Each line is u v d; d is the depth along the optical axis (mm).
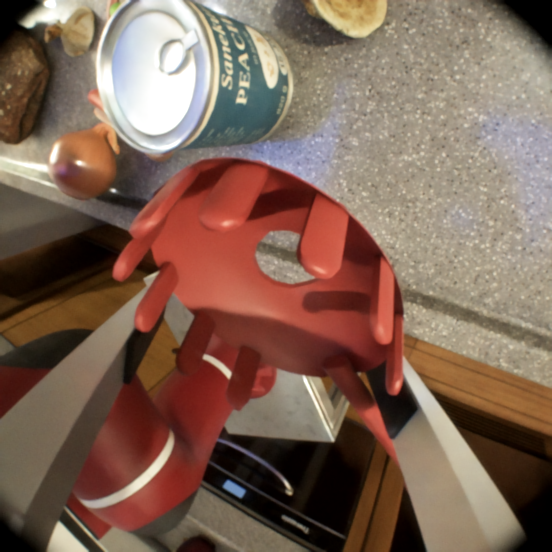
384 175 257
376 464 979
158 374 1190
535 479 944
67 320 1372
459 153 225
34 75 358
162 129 201
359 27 200
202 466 451
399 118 234
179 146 198
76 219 1681
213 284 101
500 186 221
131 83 198
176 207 80
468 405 1293
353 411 1157
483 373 1211
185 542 813
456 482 67
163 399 509
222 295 104
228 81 185
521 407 1186
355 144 257
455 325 250
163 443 361
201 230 89
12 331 1255
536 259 228
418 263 273
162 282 83
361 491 902
